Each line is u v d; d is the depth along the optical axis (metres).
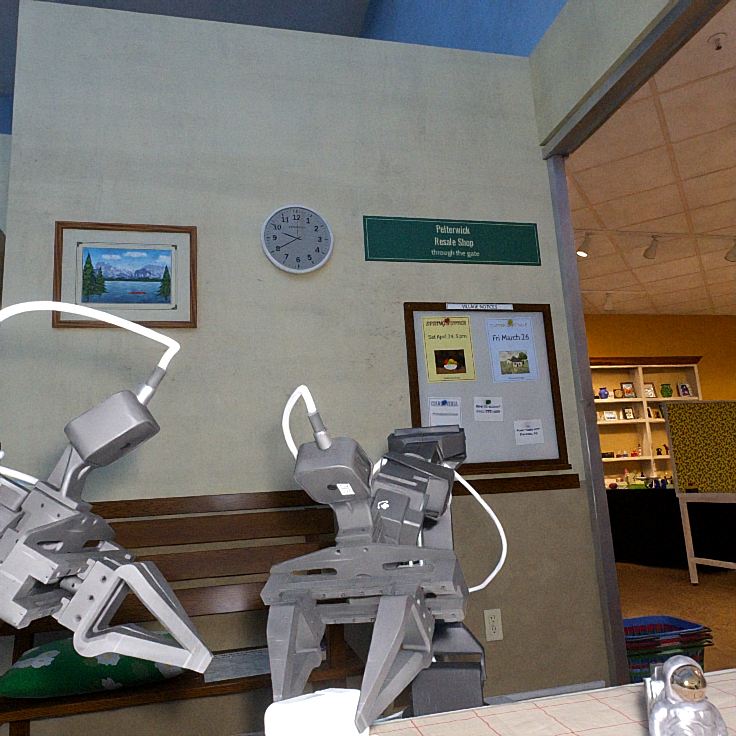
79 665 1.595
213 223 2.403
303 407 2.340
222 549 2.102
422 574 0.418
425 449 0.722
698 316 8.182
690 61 3.032
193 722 2.048
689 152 3.916
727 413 5.343
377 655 0.370
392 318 2.494
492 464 2.444
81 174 2.325
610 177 4.191
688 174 4.213
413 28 4.636
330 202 2.534
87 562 0.359
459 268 2.608
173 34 2.524
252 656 1.882
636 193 4.452
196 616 2.113
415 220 2.601
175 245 2.337
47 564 0.310
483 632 2.325
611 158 3.935
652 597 4.555
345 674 1.705
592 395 2.577
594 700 0.593
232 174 2.461
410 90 2.728
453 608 0.414
